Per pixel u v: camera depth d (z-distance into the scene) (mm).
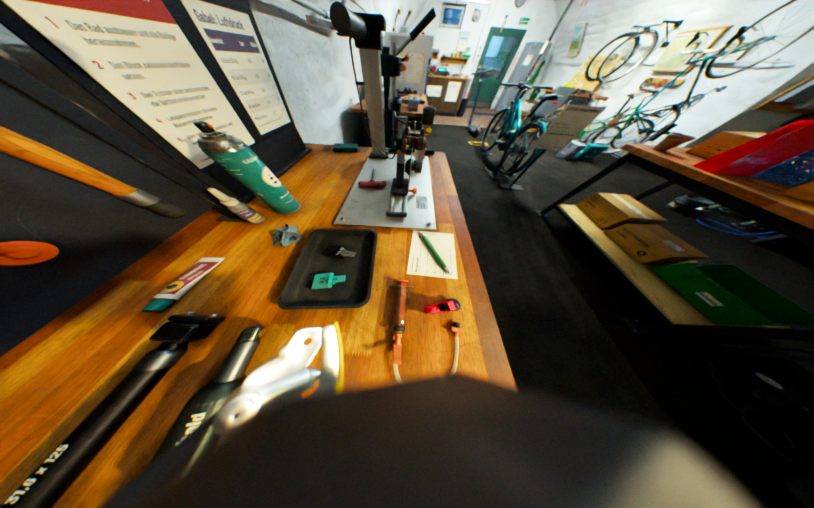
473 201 1793
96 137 200
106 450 159
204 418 151
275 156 518
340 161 627
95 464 153
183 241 332
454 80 4005
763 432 695
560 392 755
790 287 1237
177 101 276
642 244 1067
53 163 159
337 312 256
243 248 328
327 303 258
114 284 266
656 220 1146
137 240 239
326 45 891
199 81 299
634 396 760
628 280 1007
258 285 278
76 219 193
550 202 1868
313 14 713
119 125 295
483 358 226
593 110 1260
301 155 620
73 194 190
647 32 2479
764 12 1784
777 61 1750
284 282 285
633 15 2790
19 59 211
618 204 1243
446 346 233
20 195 163
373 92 461
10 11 154
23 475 147
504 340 887
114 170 215
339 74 1170
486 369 218
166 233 268
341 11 230
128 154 223
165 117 266
